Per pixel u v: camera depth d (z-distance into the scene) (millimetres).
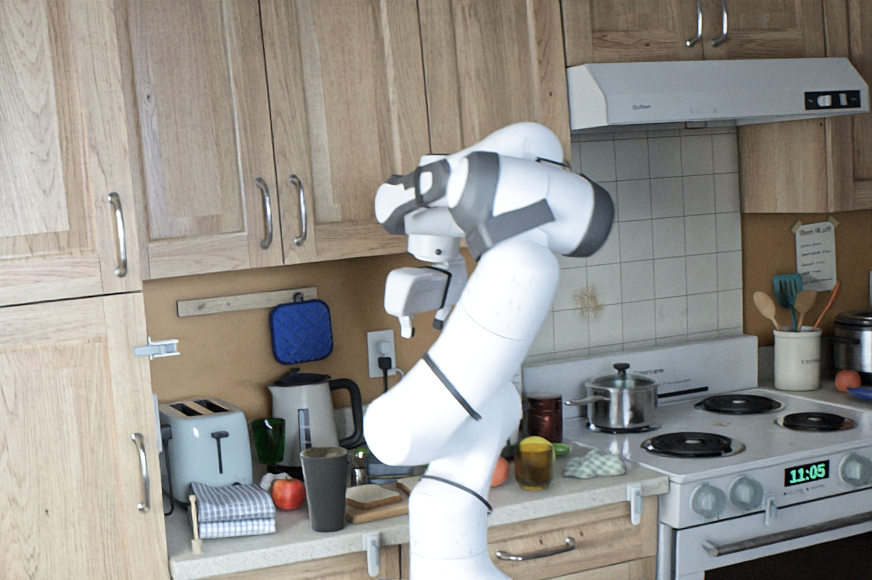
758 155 2607
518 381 2536
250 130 2123
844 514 2123
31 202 1806
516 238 1287
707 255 2701
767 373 2772
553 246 1310
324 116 2145
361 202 2183
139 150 2095
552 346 2656
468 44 2175
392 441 1401
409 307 1805
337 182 2168
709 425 2401
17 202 1802
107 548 1914
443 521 1447
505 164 1292
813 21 2308
